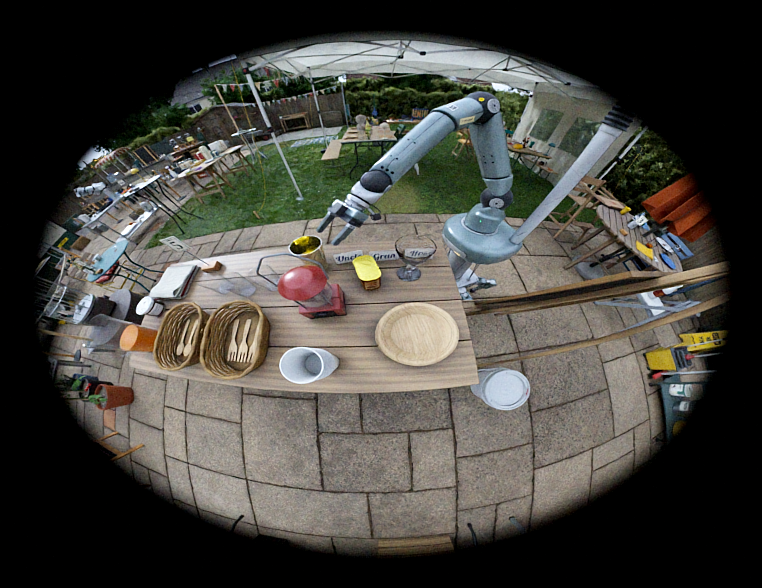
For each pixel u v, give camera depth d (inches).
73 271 33.71
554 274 61.93
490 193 21.41
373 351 17.77
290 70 44.07
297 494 27.60
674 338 43.06
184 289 21.35
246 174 116.11
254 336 18.40
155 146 189.90
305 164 121.66
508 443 34.48
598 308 53.69
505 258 27.88
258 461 32.44
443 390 43.82
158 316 19.76
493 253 26.52
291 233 74.99
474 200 86.45
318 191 90.69
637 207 78.32
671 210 23.75
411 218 77.85
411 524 22.35
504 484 27.59
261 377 16.28
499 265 64.09
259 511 22.71
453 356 17.27
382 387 15.95
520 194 93.52
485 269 63.17
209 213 91.29
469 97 9.89
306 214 81.11
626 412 32.79
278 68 34.30
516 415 38.54
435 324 17.53
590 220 83.53
